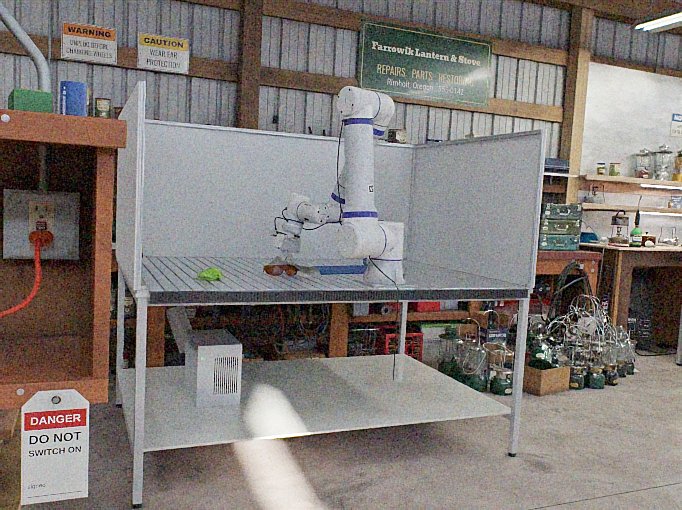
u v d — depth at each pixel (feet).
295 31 16.221
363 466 9.817
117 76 14.687
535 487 9.396
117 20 14.565
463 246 12.146
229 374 10.030
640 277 21.288
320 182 13.154
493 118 18.875
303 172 12.985
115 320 13.258
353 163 8.945
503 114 18.815
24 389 2.484
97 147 2.411
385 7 17.189
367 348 16.587
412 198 13.980
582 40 19.104
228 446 10.317
